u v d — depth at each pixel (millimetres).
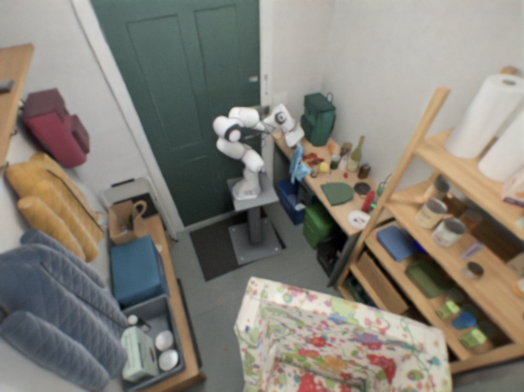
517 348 980
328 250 2559
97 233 1509
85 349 1041
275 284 1324
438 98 952
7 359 823
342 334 1275
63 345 906
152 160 2066
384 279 1680
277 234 2745
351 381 1540
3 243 974
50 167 1227
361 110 1868
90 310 1146
